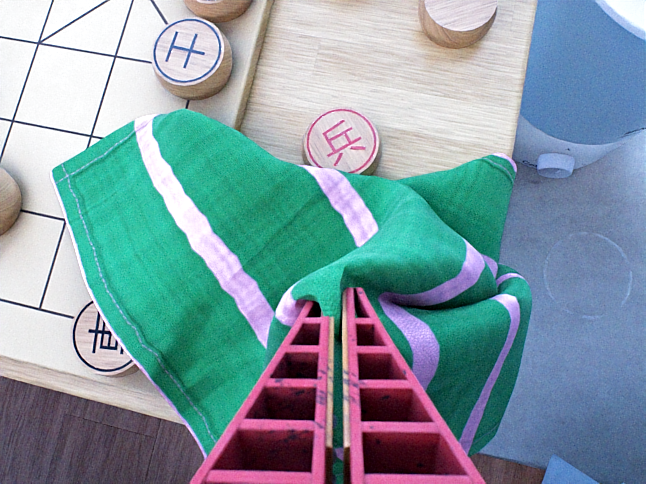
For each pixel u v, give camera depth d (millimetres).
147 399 223
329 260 208
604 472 459
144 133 221
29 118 236
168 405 222
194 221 203
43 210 228
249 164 196
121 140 228
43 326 219
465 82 236
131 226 214
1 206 216
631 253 489
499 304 176
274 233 203
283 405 92
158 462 925
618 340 476
